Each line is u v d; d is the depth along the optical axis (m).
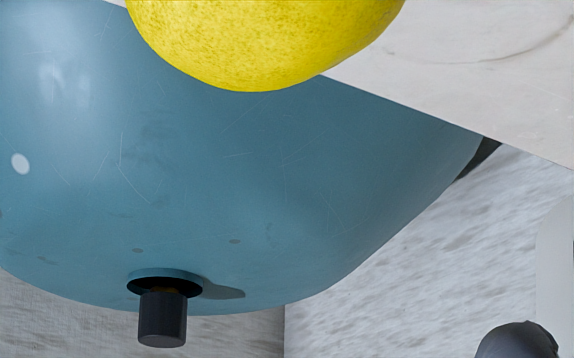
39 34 0.470
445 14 0.359
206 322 0.874
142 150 0.490
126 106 0.480
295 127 0.496
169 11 0.254
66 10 0.462
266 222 0.524
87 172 0.499
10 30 0.473
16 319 0.783
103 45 0.467
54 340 0.796
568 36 0.367
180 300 0.582
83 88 0.478
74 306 0.813
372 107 0.508
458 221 0.742
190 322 0.865
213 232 0.530
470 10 0.355
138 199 0.505
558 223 0.437
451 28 0.368
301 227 0.534
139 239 0.540
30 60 0.478
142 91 0.476
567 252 0.430
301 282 0.603
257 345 0.895
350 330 0.830
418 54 0.387
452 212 0.750
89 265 0.580
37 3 0.464
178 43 0.261
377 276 0.813
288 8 0.240
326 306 0.866
